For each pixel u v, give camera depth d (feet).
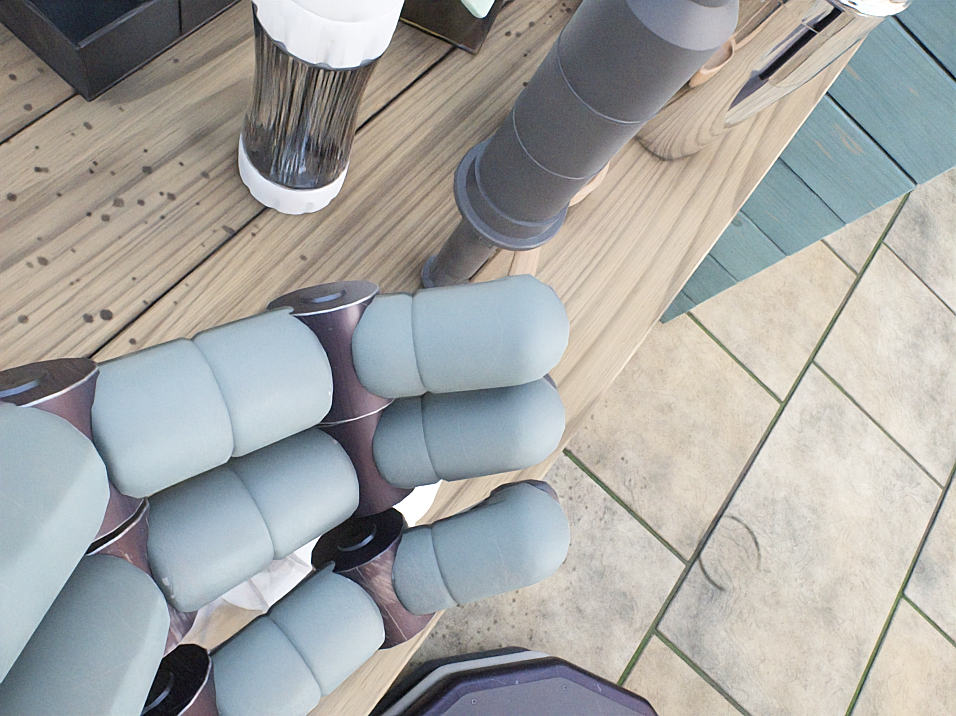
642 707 3.543
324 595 0.308
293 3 0.890
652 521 4.769
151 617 0.250
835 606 5.082
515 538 0.312
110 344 1.229
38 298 1.212
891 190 3.353
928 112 3.013
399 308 0.277
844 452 5.459
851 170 3.405
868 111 3.162
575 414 1.493
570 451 4.693
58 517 0.191
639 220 1.676
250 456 0.299
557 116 0.860
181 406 0.240
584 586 4.496
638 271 1.639
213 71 1.416
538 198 1.004
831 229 3.706
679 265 1.682
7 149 1.252
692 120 1.575
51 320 1.211
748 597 4.867
